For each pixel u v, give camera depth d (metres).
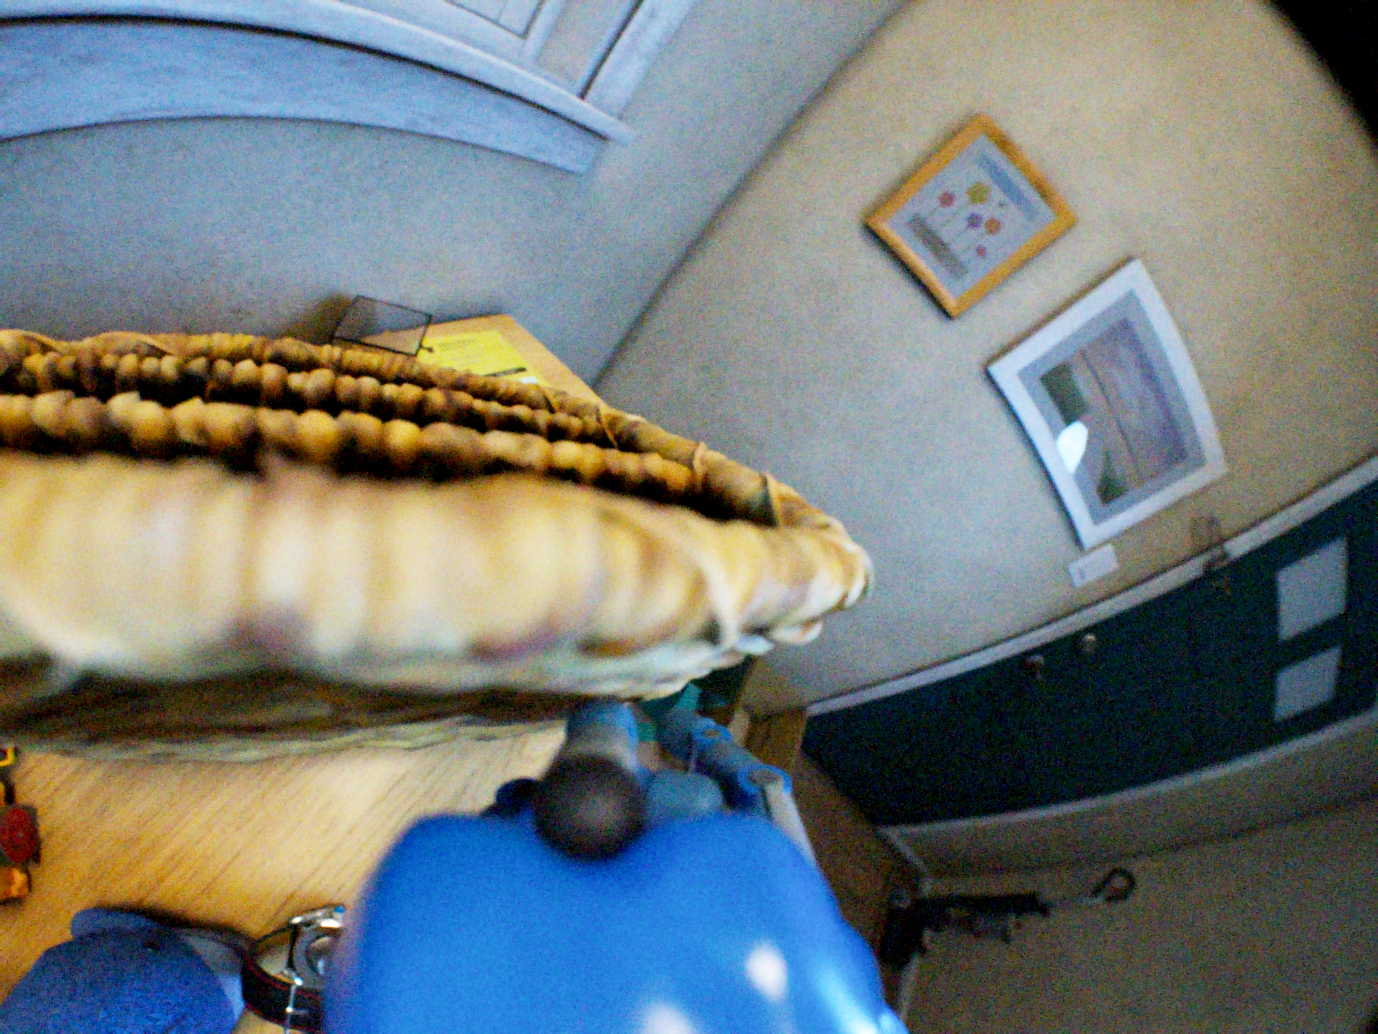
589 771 0.055
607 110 0.278
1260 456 0.253
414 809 0.219
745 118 0.406
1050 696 0.817
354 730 0.155
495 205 0.334
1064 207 0.309
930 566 0.862
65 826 0.092
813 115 0.442
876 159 0.446
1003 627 0.817
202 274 0.172
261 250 0.197
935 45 0.251
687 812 0.105
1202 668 0.479
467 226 0.336
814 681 1.285
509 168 0.298
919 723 1.140
